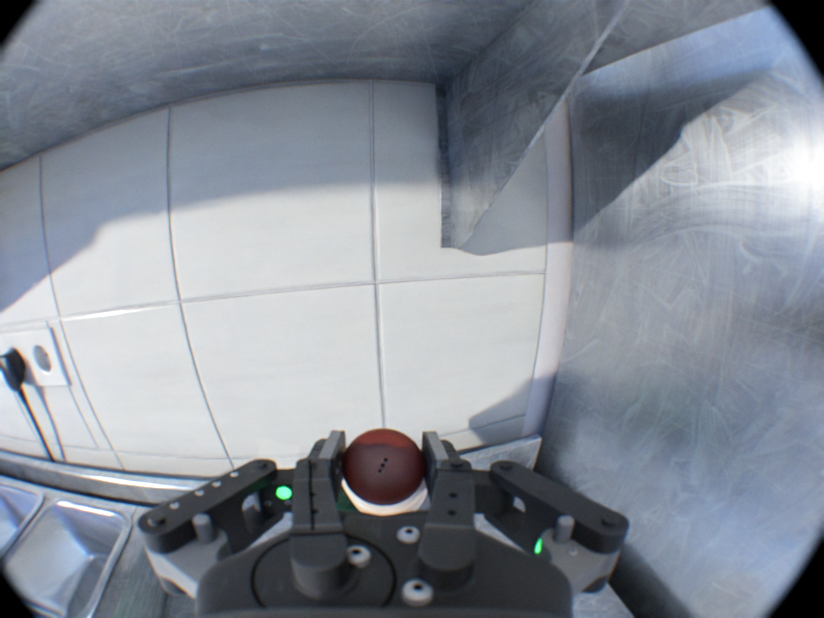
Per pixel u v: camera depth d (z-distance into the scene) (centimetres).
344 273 27.6
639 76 16.3
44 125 11.0
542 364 36.8
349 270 27.7
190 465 29.1
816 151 5.0
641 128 18.3
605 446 26.7
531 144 14.9
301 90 21.8
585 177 27.2
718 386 14.2
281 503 9.0
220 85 18.4
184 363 25.9
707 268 15.2
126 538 16.9
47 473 19.0
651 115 16.8
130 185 19.7
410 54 18.2
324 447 11.9
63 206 17.4
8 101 6.0
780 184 8.0
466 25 13.8
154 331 24.2
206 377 26.9
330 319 28.5
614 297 25.9
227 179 22.6
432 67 20.5
